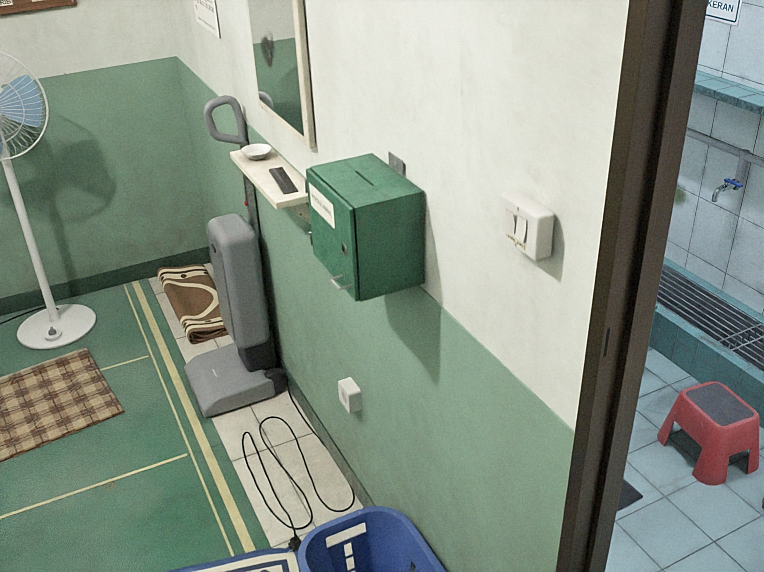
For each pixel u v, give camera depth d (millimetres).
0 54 2864
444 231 1378
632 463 2453
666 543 2176
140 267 3529
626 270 983
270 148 2156
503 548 1499
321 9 1622
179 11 2897
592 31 893
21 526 2299
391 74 1403
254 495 2394
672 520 2247
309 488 2413
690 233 3081
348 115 1642
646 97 858
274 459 2528
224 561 2165
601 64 895
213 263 2659
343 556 1954
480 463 1492
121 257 3470
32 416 2731
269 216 2457
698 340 2736
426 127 1335
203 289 3414
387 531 1954
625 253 966
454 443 1582
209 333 3131
